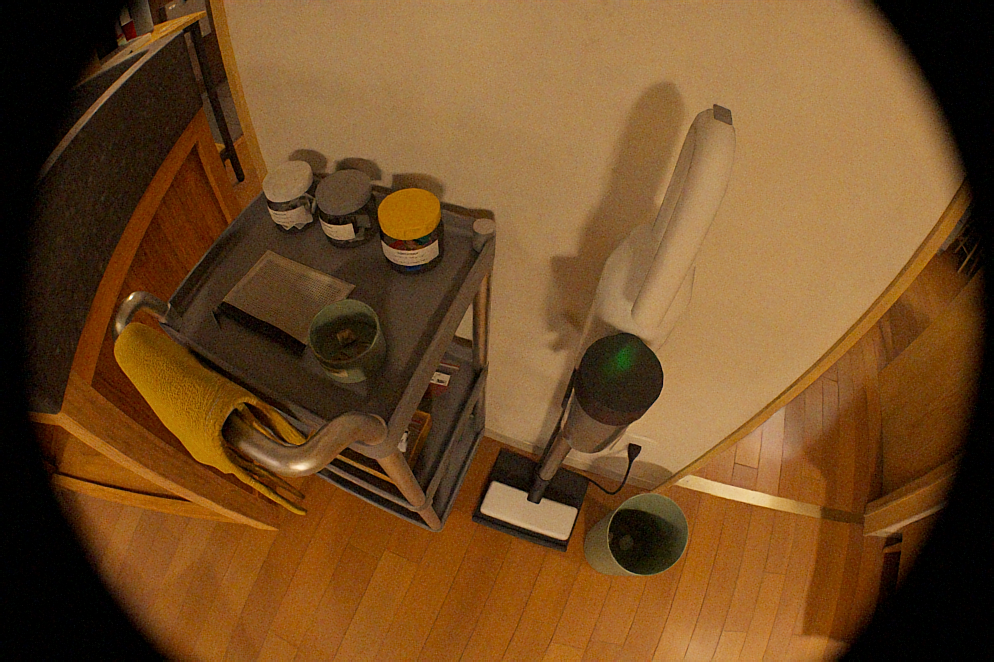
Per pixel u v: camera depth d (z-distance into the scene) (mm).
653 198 407
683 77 299
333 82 421
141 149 475
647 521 909
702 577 887
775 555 902
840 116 251
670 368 609
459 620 828
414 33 348
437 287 457
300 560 872
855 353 1308
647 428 777
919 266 292
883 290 347
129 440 430
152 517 846
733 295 458
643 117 344
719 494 1021
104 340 417
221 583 789
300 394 377
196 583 769
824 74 233
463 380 715
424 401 690
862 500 966
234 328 412
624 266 343
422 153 468
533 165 431
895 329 1393
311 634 758
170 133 557
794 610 789
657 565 773
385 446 347
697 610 833
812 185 314
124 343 271
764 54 249
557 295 578
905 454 920
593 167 407
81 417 331
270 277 452
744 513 985
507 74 358
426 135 446
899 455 952
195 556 815
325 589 837
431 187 506
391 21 342
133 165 459
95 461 802
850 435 1109
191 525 865
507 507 955
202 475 623
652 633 805
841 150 273
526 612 847
